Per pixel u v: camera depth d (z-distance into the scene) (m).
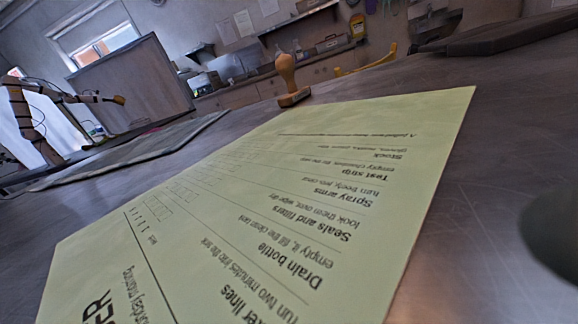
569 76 0.132
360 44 2.646
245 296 0.069
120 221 0.153
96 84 2.778
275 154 0.171
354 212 0.087
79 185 0.319
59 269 0.122
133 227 0.138
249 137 0.242
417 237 0.070
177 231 0.117
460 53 0.262
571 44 0.180
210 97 2.779
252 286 0.072
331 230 0.082
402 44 2.567
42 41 3.421
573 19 0.210
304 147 0.164
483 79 0.174
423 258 0.063
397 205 0.083
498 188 0.077
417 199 0.082
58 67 3.623
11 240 0.198
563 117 0.100
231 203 0.125
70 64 3.600
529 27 0.215
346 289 0.061
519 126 0.104
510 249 0.058
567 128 0.092
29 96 2.946
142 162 0.320
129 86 2.706
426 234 0.070
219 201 0.132
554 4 1.326
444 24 2.126
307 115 0.246
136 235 0.128
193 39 2.979
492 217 0.068
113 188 0.243
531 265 0.053
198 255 0.094
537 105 0.115
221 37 2.894
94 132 3.620
